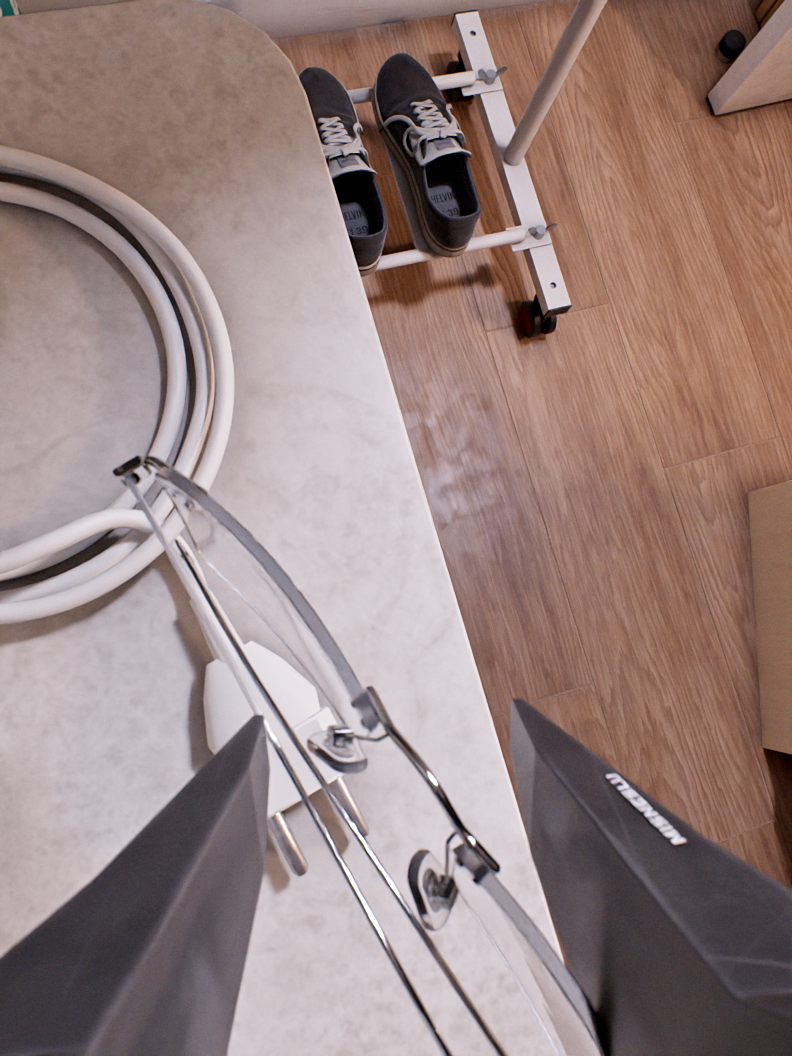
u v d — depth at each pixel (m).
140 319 0.227
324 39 1.072
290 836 0.205
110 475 0.219
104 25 0.237
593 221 1.104
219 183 0.236
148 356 0.225
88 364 0.222
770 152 1.169
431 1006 0.215
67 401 0.220
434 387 1.031
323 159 0.243
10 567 0.192
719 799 1.021
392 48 1.087
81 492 0.217
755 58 1.049
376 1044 0.211
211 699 0.206
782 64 1.067
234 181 0.237
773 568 1.027
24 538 0.213
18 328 0.220
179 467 0.218
